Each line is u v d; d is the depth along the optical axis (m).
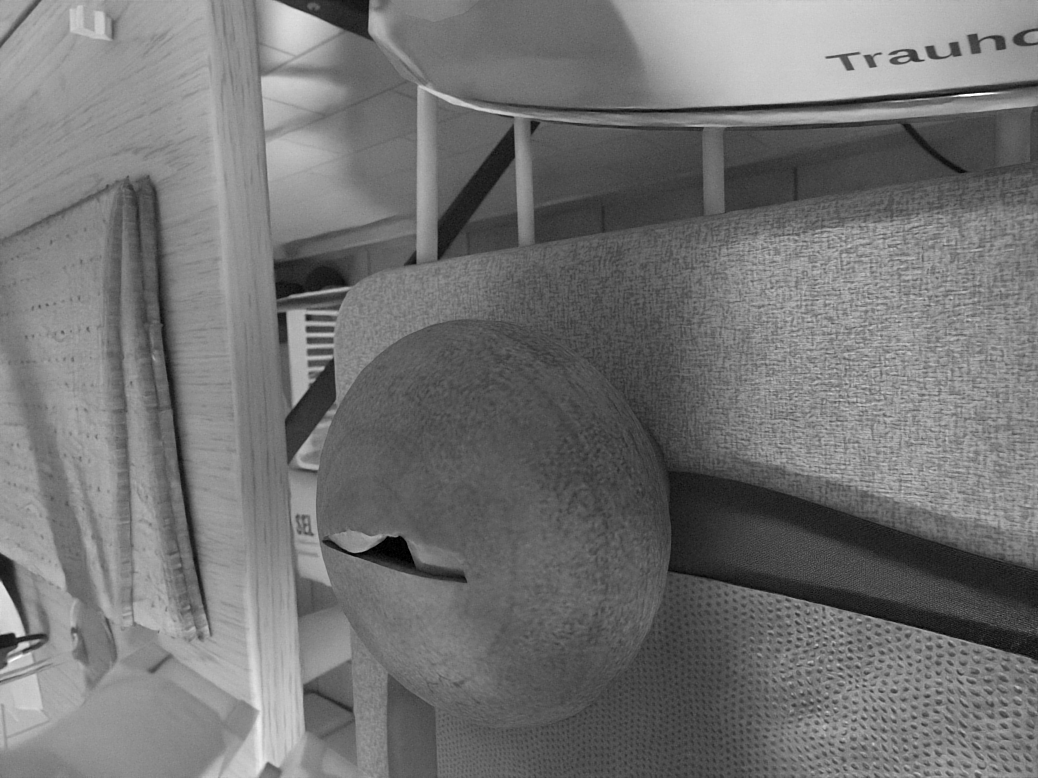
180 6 0.282
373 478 0.128
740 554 0.164
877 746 0.147
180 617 0.305
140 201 0.306
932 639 0.138
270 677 0.298
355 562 0.137
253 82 0.288
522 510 0.116
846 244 0.145
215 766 0.059
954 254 0.133
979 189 0.131
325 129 0.745
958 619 0.136
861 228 0.143
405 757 0.255
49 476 0.381
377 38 0.201
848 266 0.145
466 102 0.227
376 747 0.269
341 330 0.262
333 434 0.145
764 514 0.160
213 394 0.292
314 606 1.873
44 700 0.499
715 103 0.163
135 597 0.327
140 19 0.307
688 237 0.169
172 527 0.304
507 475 0.117
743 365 0.162
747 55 0.137
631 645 0.122
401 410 0.129
